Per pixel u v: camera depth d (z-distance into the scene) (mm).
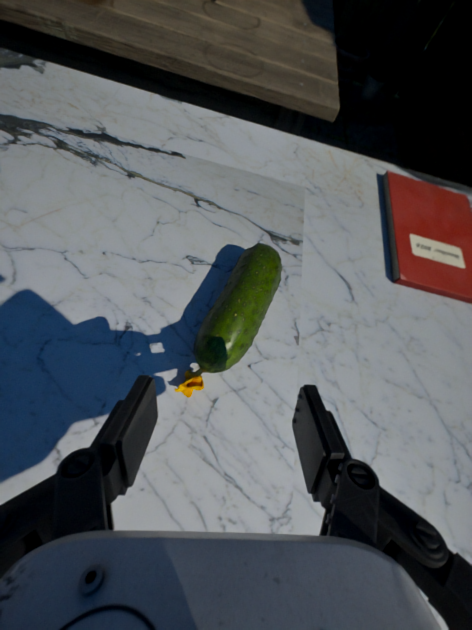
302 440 115
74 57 447
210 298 250
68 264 236
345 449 99
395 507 80
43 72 336
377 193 372
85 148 297
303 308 267
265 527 185
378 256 320
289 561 56
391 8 1726
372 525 70
